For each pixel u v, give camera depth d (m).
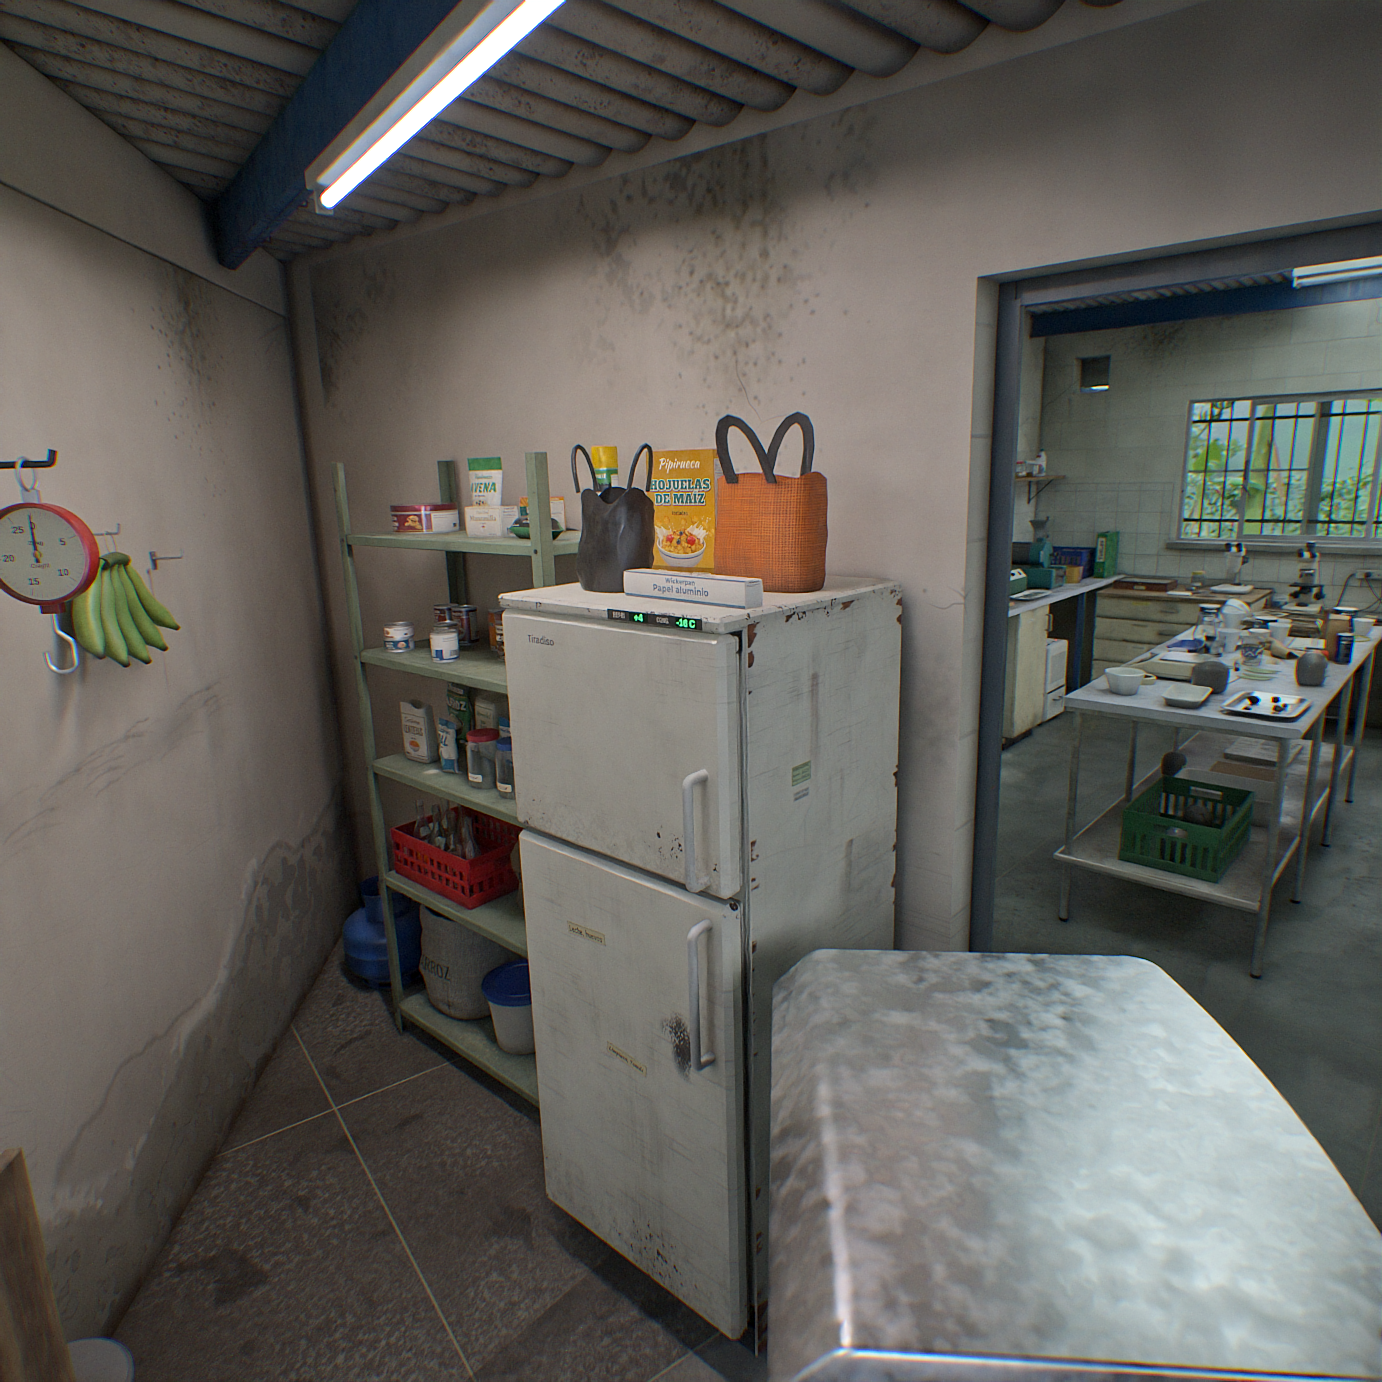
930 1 1.510
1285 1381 0.800
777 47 1.665
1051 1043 1.265
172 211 2.460
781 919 1.678
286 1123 2.579
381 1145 2.483
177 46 1.788
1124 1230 0.956
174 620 2.378
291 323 3.357
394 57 1.466
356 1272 2.089
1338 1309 0.861
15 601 1.750
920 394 1.791
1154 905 3.671
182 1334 1.950
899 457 1.846
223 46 1.751
